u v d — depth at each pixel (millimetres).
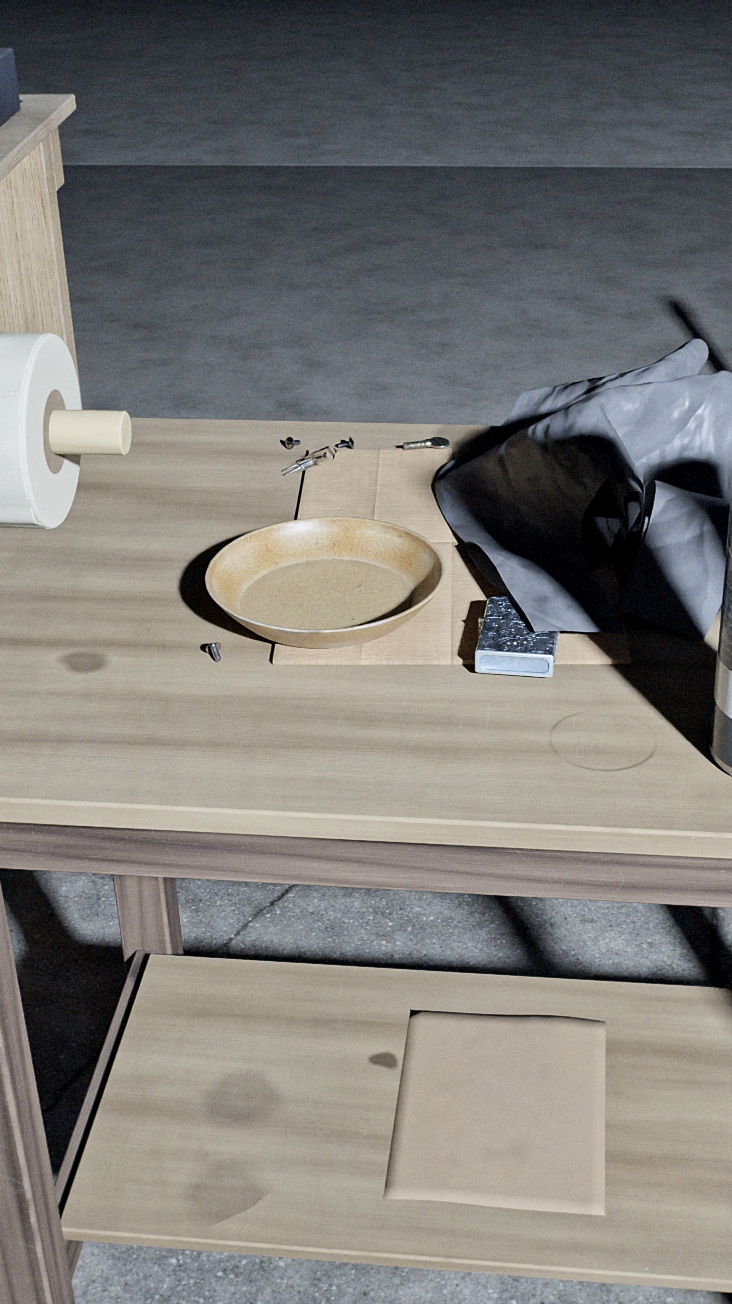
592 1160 1286
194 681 1013
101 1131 1325
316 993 1450
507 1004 1432
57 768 940
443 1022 1416
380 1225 1240
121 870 1000
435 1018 1420
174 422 1335
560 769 926
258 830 908
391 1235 1232
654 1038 1393
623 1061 1372
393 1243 1226
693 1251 1212
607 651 1021
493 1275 1589
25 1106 1120
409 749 946
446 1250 1220
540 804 900
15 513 835
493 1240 1226
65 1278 1227
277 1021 1423
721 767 919
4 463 815
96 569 1134
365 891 2069
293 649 1033
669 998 1432
